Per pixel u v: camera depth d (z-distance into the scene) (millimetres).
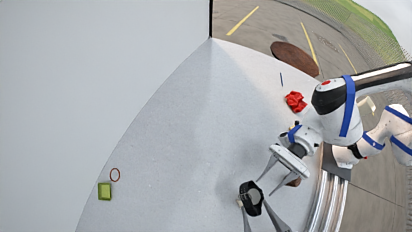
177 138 487
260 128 513
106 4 176
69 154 235
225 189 399
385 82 70
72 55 170
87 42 192
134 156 442
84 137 287
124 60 341
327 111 173
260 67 707
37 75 101
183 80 635
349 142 156
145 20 325
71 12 111
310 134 228
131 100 460
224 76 654
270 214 177
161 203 365
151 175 412
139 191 379
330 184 371
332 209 296
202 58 729
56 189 180
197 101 572
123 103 423
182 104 563
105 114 353
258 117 539
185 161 445
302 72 721
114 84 346
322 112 187
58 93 168
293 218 328
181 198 379
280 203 364
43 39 84
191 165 438
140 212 340
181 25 514
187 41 640
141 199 365
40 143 135
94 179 360
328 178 390
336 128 171
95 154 349
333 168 379
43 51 95
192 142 481
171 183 403
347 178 346
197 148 470
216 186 404
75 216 246
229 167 437
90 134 310
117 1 197
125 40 302
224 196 387
